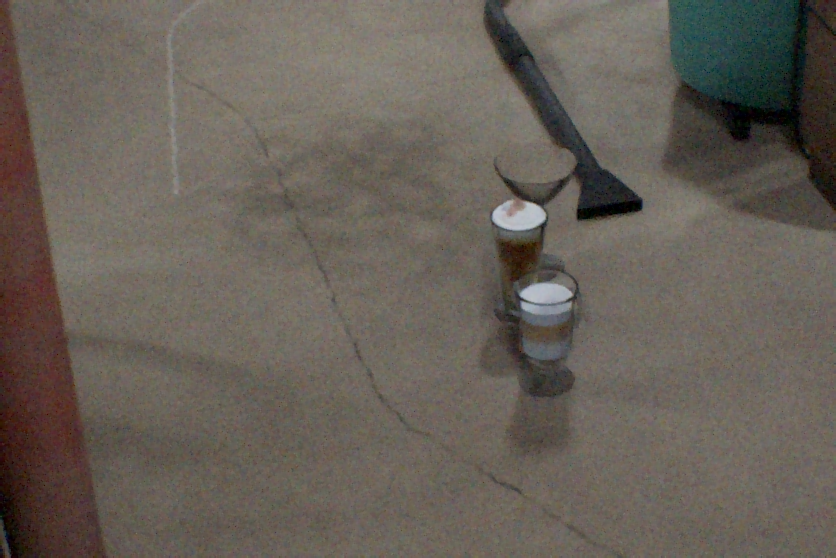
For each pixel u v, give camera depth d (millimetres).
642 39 3111
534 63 2973
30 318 1505
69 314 2460
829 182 2615
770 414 2220
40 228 1486
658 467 2143
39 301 1506
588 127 2852
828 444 2166
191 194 2720
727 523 2054
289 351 2370
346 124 2888
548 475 2139
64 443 1587
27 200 1459
